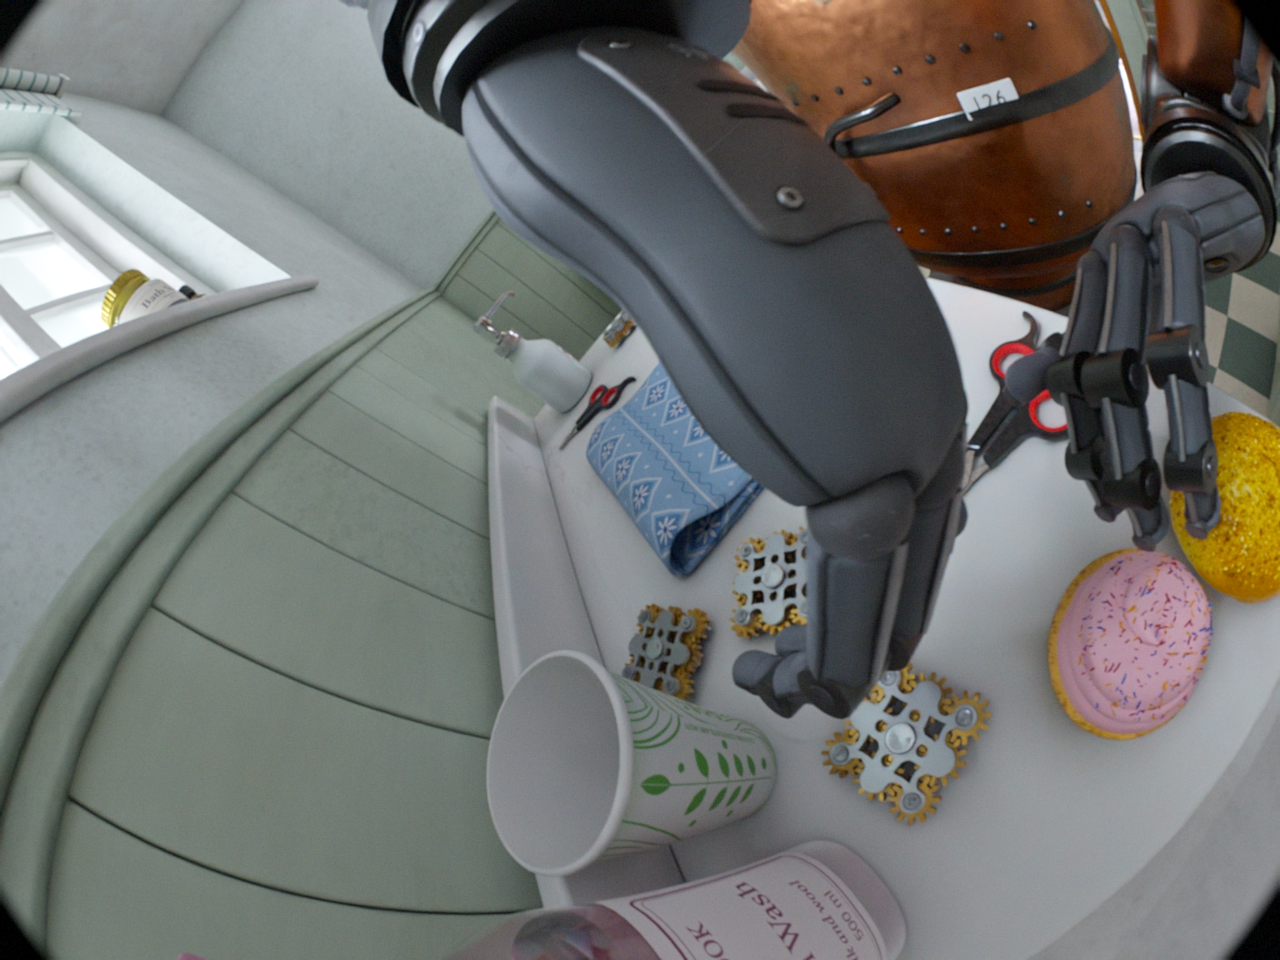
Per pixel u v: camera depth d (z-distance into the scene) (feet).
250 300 1.079
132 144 0.838
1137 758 0.180
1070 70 0.301
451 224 3.437
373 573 0.753
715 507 0.837
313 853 0.281
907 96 0.604
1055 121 0.422
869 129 0.764
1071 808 0.216
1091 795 0.204
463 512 1.192
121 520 0.314
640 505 0.967
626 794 0.307
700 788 0.392
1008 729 0.335
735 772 0.450
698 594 0.837
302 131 2.398
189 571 0.414
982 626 0.428
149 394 0.541
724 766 0.438
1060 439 0.423
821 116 0.841
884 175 0.879
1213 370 1.100
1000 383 0.526
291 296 1.433
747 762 0.480
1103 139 0.385
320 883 0.254
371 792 0.412
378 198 3.060
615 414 1.392
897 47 0.504
